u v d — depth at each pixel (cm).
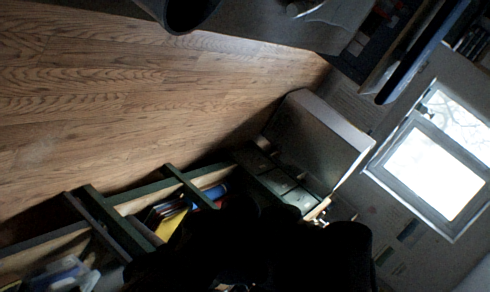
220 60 286.6
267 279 19.0
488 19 421.3
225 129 375.5
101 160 253.3
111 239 233.5
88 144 232.5
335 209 530.3
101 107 220.3
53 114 195.2
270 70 366.3
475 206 482.2
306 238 16.8
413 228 496.2
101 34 186.1
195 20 41.6
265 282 19.1
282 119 444.2
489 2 395.8
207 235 17.1
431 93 489.7
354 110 500.8
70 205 239.1
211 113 331.1
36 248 202.0
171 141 309.4
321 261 15.7
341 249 15.4
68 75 186.6
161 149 305.4
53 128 201.4
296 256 17.1
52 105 190.9
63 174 232.0
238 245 17.6
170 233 319.1
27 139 192.0
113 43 195.9
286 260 18.6
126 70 216.5
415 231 495.7
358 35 498.8
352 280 14.2
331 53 120.0
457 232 492.2
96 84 205.5
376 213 511.6
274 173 420.4
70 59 181.3
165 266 14.6
